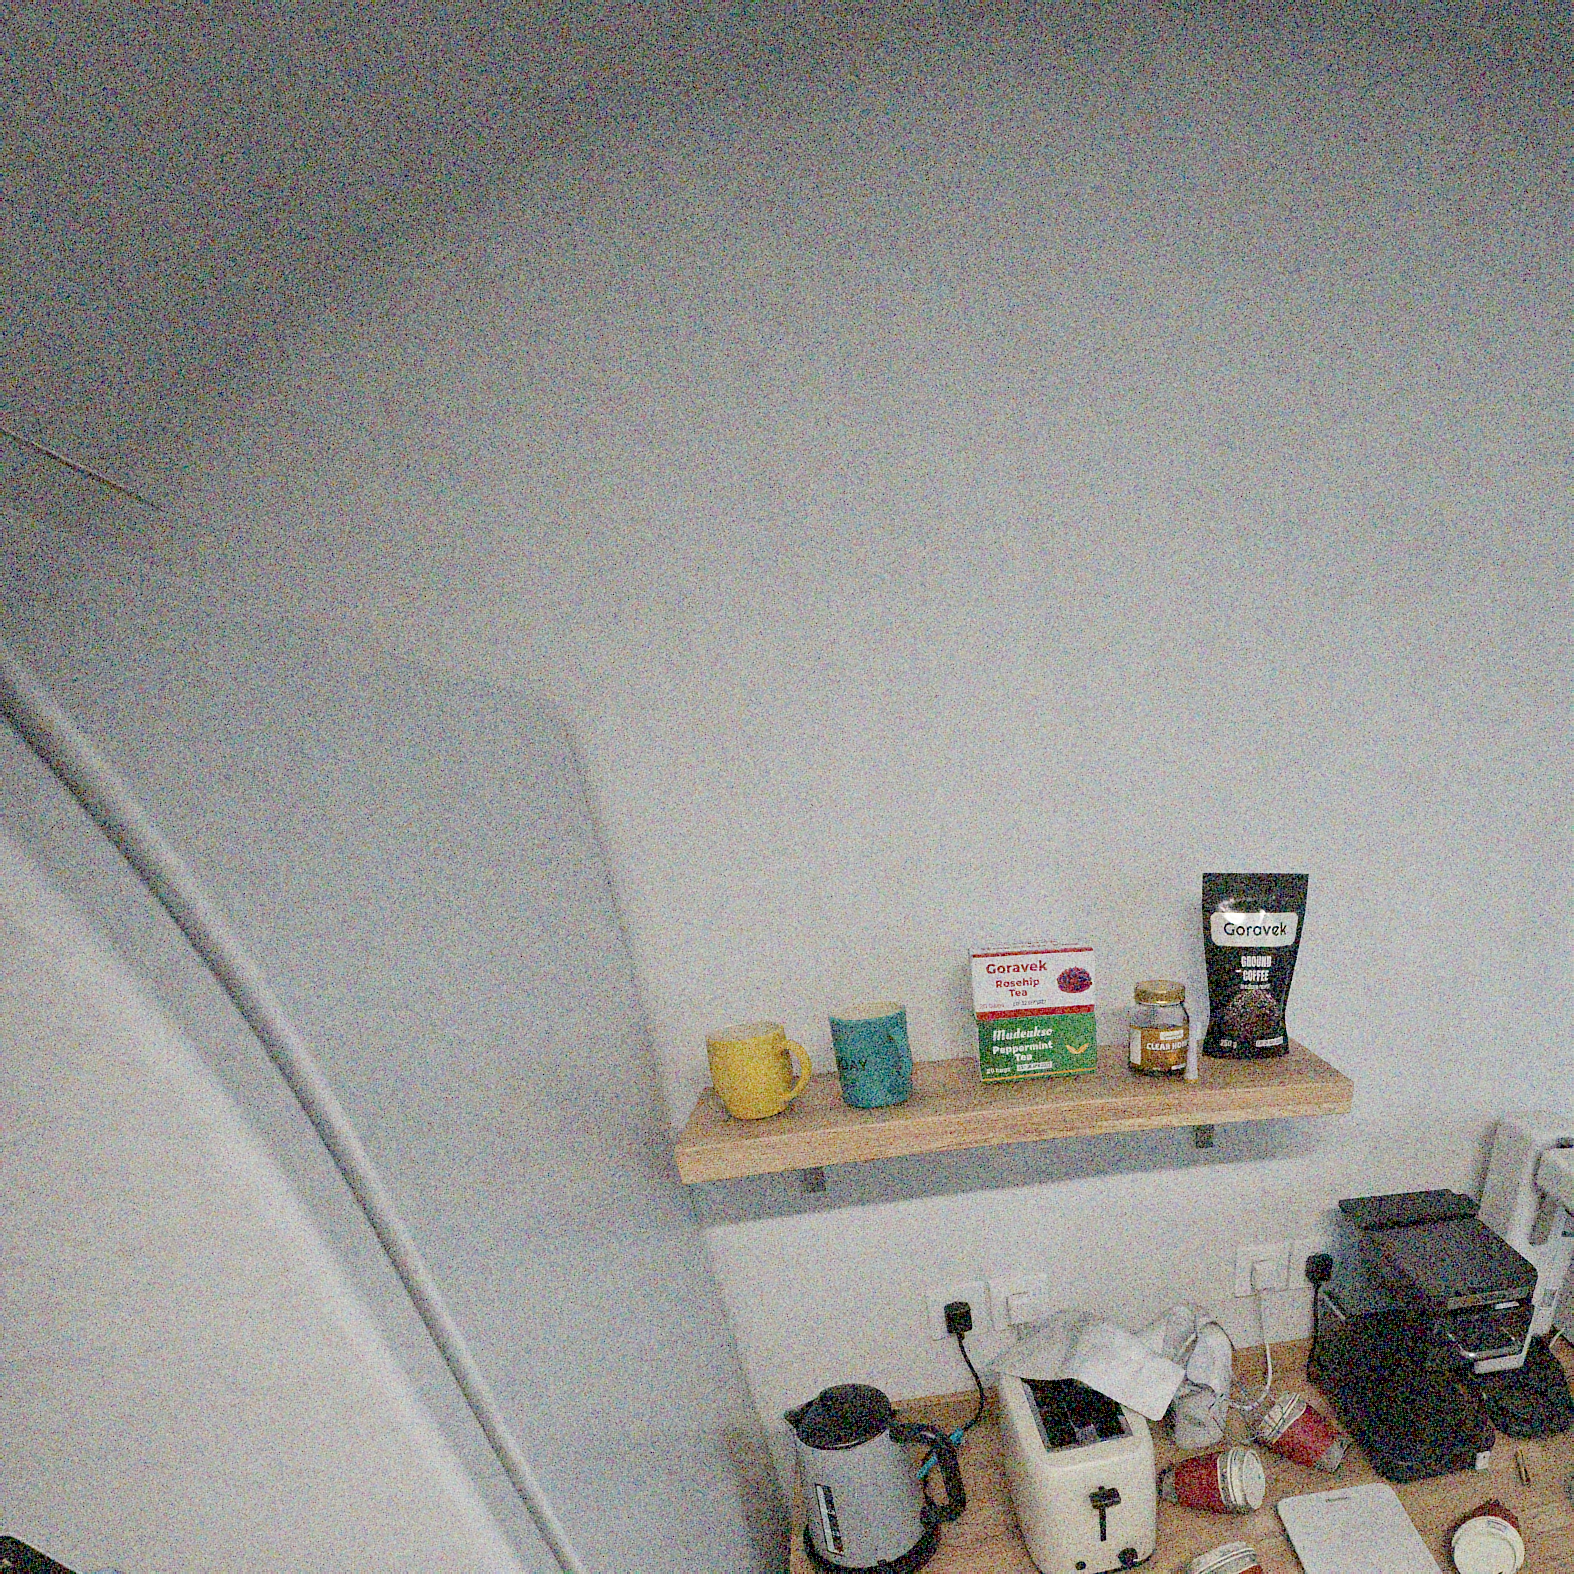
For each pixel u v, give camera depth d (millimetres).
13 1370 365
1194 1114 970
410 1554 470
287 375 647
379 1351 404
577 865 743
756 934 922
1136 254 705
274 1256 363
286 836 388
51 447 650
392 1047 440
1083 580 810
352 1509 444
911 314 689
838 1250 1167
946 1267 1225
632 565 723
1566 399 829
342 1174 392
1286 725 934
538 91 616
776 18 623
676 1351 901
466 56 608
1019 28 647
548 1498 556
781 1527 1290
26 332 630
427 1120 466
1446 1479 1255
